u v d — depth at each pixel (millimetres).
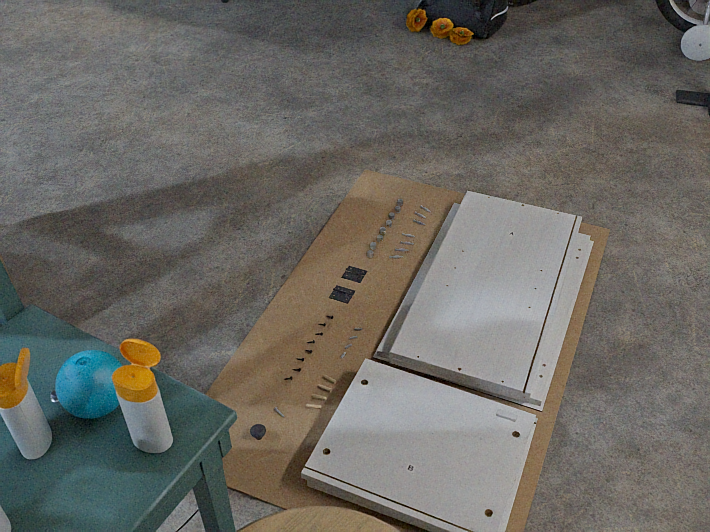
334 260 1923
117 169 2222
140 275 1896
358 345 1717
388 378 1582
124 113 2444
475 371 1587
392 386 1567
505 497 1382
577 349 1712
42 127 2387
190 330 1761
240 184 2166
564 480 1472
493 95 2511
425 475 1415
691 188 2140
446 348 1634
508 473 1417
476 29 2763
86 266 1921
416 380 1578
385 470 1424
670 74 2604
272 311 1795
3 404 911
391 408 1526
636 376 1655
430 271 1808
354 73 2622
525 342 1645
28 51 2752
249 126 2384
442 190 2130
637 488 1458
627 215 2055
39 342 1137
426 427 1493
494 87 2548
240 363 1681
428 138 2330
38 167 2232
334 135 2345
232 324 1774
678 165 2220
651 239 1983
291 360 1686
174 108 2464
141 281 1880
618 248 1958
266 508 1432
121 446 1004
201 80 2594
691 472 1483
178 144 2314
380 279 1872
